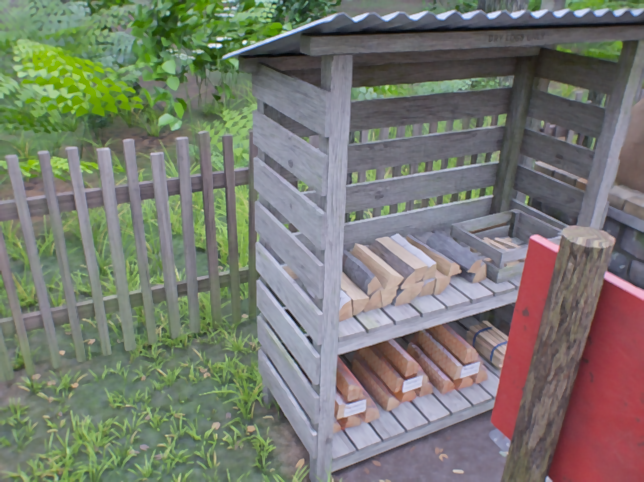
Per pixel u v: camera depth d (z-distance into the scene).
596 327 0.794
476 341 2.594
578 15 1.515
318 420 1.915
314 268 1.679
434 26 1.459
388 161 2.257
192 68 5.258
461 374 2.332
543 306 0.875
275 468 2.146
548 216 2.428
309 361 1.849
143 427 2.310
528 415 0.856
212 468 2.137
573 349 0.783
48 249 3.524
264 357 2.303
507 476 0.927
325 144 1.508
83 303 2.520
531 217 2.368
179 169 2.433
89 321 2.873
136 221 2.441
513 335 0.946
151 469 2.125
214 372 2.622
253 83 1.853
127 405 2.380
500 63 2.313
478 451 2.247
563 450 0.892
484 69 2.288
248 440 2.259
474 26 1.542
